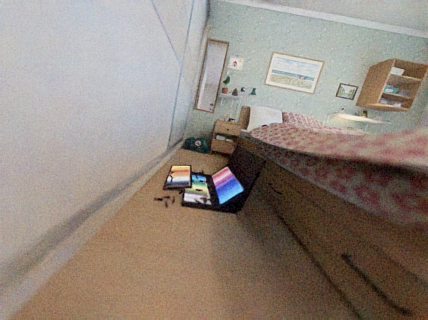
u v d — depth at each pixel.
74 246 0.335
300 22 1.765
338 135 0.478
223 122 1.659
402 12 1.502
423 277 0.252
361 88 1.829
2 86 0.172
